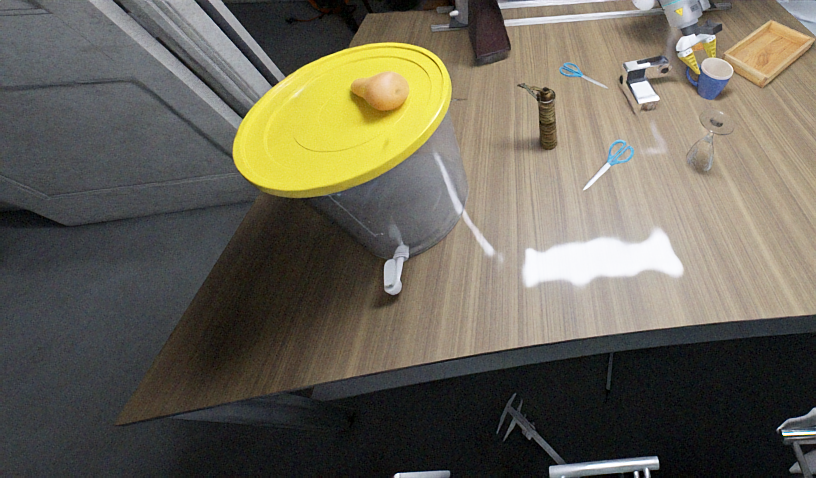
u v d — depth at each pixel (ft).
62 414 4.040
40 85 3.814
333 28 9.041
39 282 4.980
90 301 4.779
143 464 3.737
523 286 2.373
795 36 4.122
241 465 3.679
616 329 2.199
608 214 2.707
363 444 3.716
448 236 2.623
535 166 3.027
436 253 2.541
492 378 4.003
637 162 3.035
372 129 1.890
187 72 3.987
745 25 4.497
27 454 3.851
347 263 2.523
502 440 3.684
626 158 3.067
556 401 3.862
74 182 4.895
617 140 3.190
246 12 9.659
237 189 5.366
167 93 4.025
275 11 9.677
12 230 5.511
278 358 2.176
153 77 3.864
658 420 3.755
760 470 3.536
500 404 3.860
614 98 3.598
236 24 4.188
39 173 4.709
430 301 2.333
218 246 5.170
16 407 4.108
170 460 3.741
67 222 5.412
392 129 1.893
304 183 1.656
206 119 4.347
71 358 4.374
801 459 1.791
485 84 3.796
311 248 2.610
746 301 2.300
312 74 2.208
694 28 3.387
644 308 2.273
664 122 3.354
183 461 3.729
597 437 3.679
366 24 4.704
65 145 4.435
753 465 3.556
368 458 3.650
